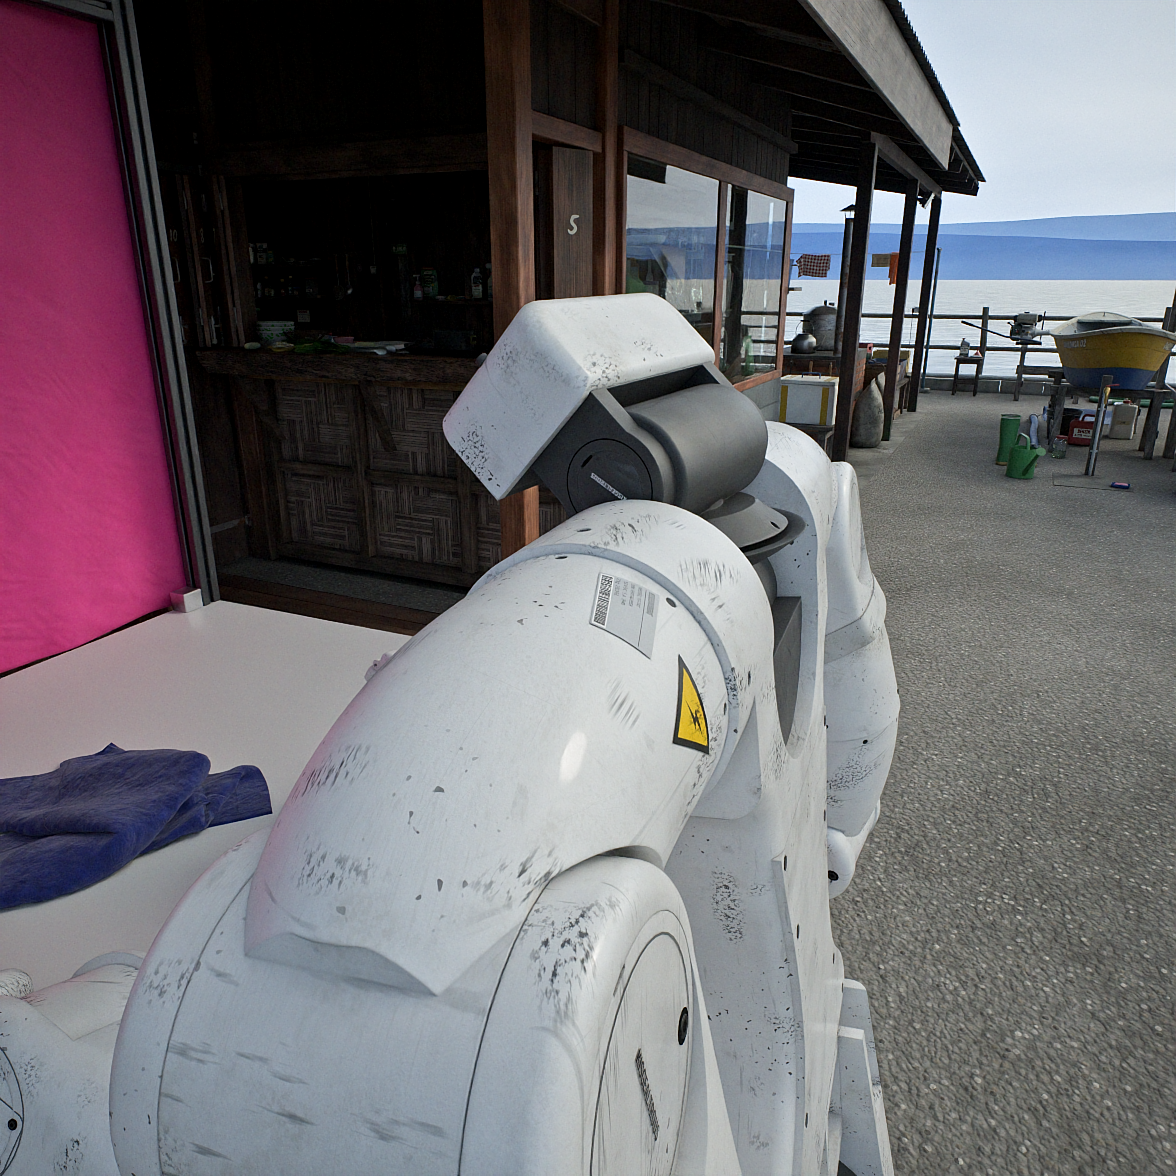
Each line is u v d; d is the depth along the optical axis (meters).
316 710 1.260
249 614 1.619
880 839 2.249
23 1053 0.374
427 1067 0.156
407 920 0.167
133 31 1.372
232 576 4.228
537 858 0.178
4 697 1.297
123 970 0.452
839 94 4.314
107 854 0.893
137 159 1.407
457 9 3.240
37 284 1.342
